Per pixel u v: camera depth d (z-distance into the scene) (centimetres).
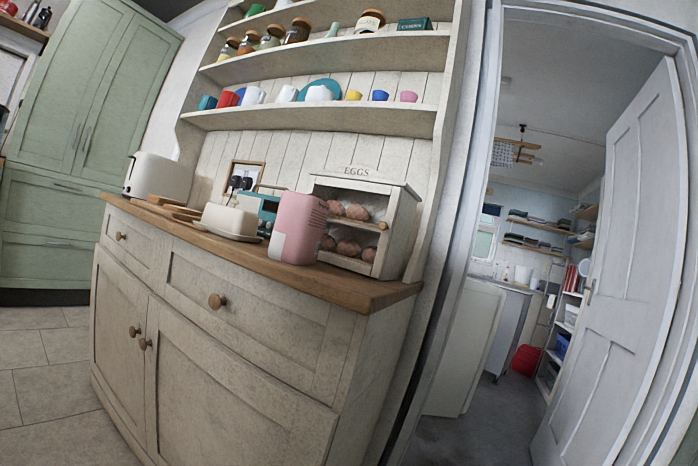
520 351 261.4
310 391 41.9
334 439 39.8
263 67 99.0
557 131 209.4
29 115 85.8
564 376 117.0
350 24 93.1
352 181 58.3
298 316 45.1
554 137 221.3
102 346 79.2
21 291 100.5
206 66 104.5
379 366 54.9
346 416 42.4
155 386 58.8
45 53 81.0
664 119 61.0
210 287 54.8
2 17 55.9
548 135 222.7
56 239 118.0
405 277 62.3
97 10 97.5
